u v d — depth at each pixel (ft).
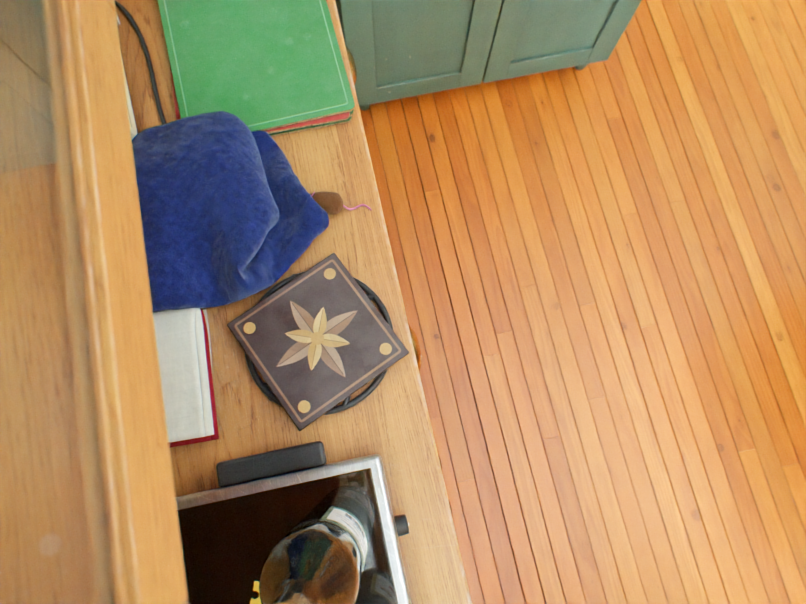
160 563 0.745
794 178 5.409
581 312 5.095
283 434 2.087
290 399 2.026
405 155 5.436
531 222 5.288
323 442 2.081
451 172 5.398
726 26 5.790
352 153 2.348
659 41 5.744
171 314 2.127
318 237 2.263
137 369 0.801
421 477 2.056
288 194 2.226
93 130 0.823
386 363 2.058
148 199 2.066
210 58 2.371
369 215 2.286
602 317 5.085
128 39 2.465
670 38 5.753
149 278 2.049
